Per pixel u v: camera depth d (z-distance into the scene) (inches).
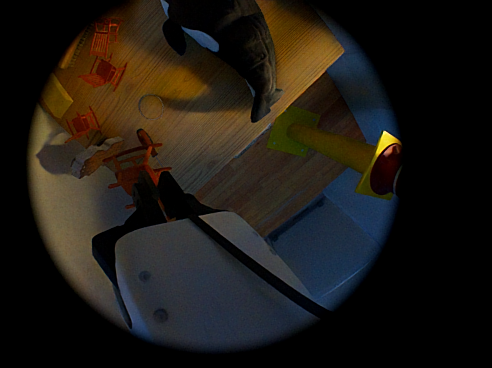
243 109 15.61
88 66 13.66
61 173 12.35
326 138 33.40
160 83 14.58
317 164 56.33
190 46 13.58
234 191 59.07
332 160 55.97
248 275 3.27
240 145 16.83
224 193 59.24
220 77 14.57
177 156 17.05
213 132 16.29
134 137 16.22
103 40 12.80
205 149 16.87
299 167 56.52
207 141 16.58
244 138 16.58
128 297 2.42
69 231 9.97
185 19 10.97
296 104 49.13
